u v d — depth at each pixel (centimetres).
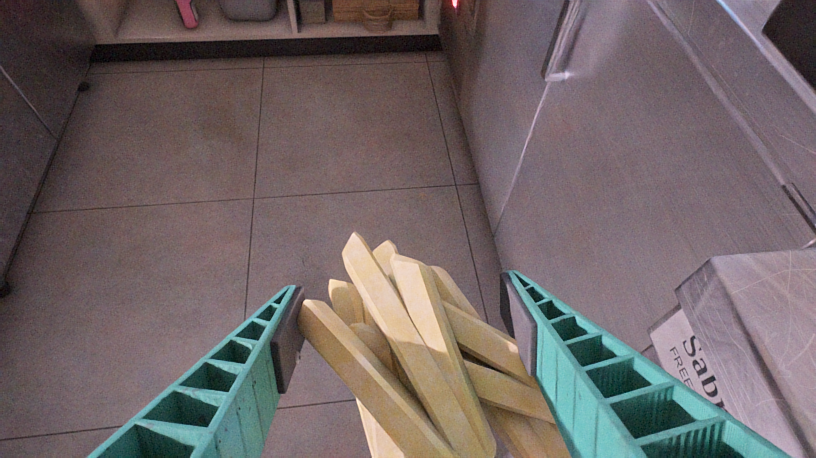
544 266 84.1
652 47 50.3
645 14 51.1
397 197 139.5
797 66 33.1
